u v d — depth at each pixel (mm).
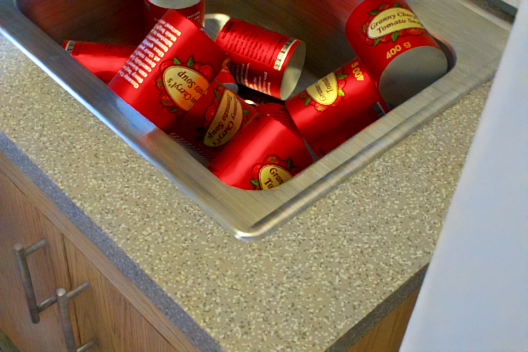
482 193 342
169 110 881
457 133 908
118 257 784
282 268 763
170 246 772
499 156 325
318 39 1187
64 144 856
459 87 958
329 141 1041
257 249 776
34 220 1069
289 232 793
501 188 332
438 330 410
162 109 876
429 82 983
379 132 897
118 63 1089
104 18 1173
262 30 1155
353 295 747
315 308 734
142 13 1221
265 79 1138
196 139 972
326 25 1163
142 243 772
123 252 767
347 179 848
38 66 940
